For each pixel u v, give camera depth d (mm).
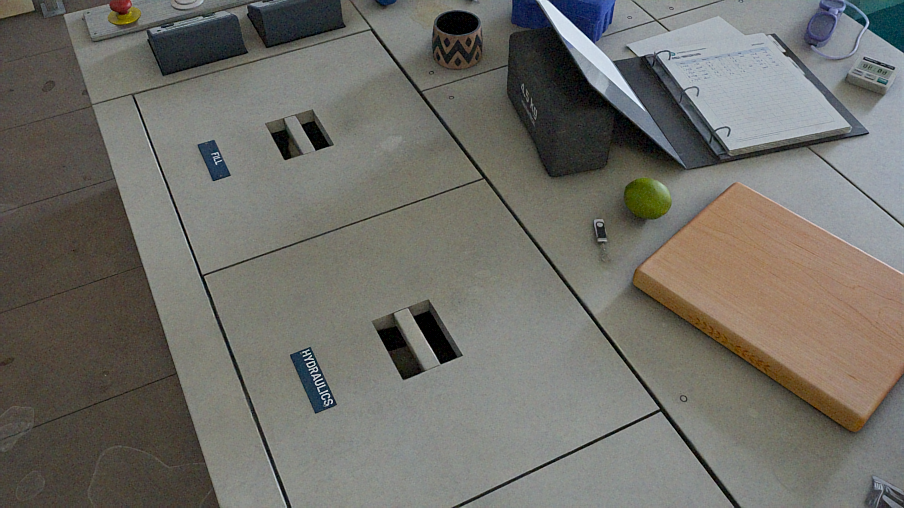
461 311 1091
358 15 1572
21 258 1719
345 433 969
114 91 1414
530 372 1026
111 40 1519
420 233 1187
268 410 991
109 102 1394
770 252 1113
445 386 1013
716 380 1015
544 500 912
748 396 1000
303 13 1489
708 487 922
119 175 1271
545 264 1147
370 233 1188
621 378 1020
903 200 1227
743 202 1178
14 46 2241
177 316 1085
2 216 1802
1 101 2078
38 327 1597
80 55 1487
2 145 1963
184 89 1420
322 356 1043
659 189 1162
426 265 1146
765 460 942
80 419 1460
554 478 930
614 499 913
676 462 943
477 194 1242
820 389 967
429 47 1500
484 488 922
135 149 1312
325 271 1139
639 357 1039
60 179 1882
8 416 1465
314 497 916
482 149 1309
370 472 936
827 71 1446
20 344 1570
